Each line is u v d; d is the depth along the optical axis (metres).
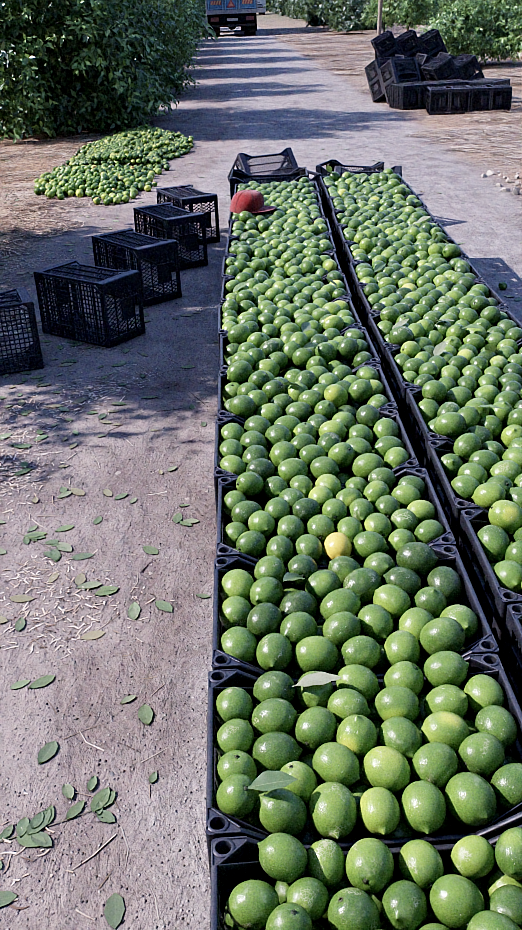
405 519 2.048
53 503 3.383
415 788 1.355
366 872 1.232
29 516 3.299
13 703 2.418
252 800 1.344
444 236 4.306
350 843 1.337
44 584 2.911
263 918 1.198
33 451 3.787
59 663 2.559
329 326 3.276
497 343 3.102
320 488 2.171
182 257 6.213
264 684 1.569
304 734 1.476
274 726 1.495
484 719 1.489
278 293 3.669
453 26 19.989
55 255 6.735
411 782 1.440
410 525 2.047
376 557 1.910
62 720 2.354
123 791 2.137
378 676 1.663
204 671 2.507
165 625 2.698
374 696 1.594
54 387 4.408
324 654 1.652
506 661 1.791
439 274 3.829
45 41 12.794
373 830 1.331
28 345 4.963
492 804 1.342
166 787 2.142
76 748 2.265
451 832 1.486
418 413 2.581
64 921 1.840
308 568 1.896
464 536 2.075
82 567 2.990
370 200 5.189
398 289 3.629
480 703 1.542
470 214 7.458
